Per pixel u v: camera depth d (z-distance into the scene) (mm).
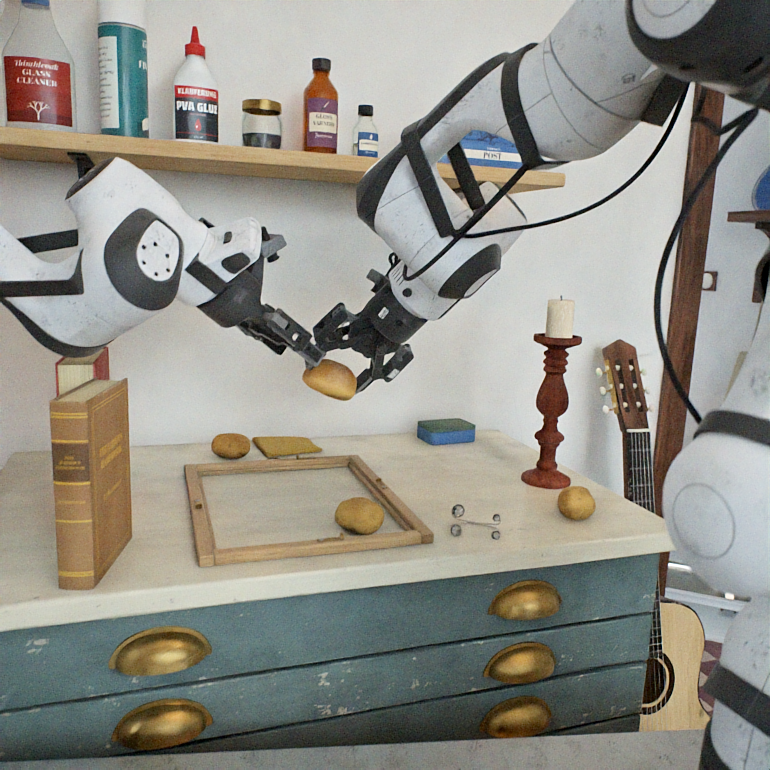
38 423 1142
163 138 1121
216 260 783
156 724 727
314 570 755
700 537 400
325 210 1225
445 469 1127
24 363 1119
